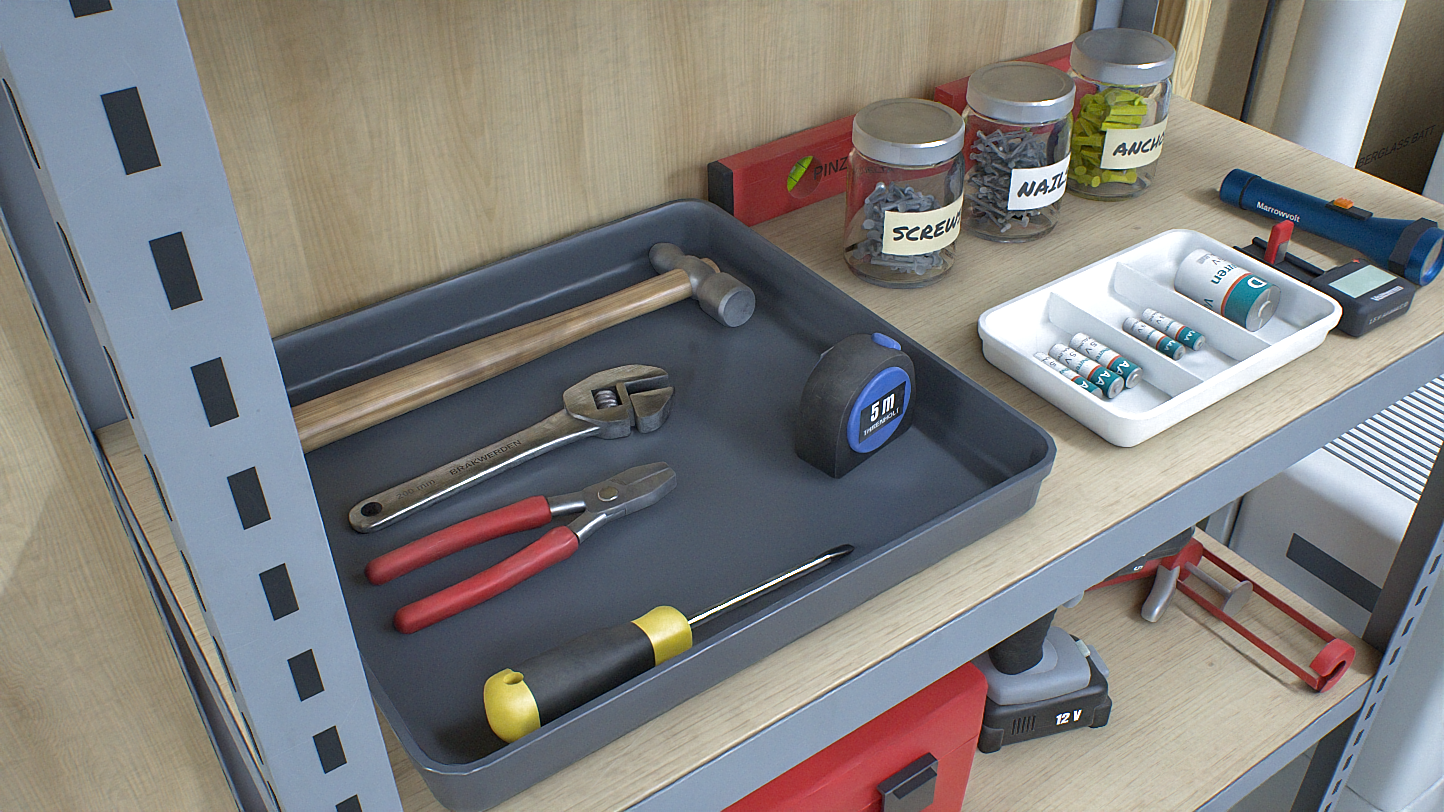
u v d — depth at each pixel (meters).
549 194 0.920
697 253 0.938
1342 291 0.839
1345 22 1.226
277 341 0.793
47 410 0.786
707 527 0.705
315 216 0.824
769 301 0.883
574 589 0.670
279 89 0.770
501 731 0.574
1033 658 1.071
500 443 0.749
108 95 0.293
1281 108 1.319
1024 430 0.714
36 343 0.762
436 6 0.801
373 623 0.654
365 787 0.458
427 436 0.774
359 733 0.442
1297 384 0.800
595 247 0.898
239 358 0.345
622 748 0.592
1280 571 1.308
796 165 0.980
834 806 0.895
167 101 0.301
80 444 0.809
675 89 0.938
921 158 0.837
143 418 0.338
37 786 0.920
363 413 0.762
